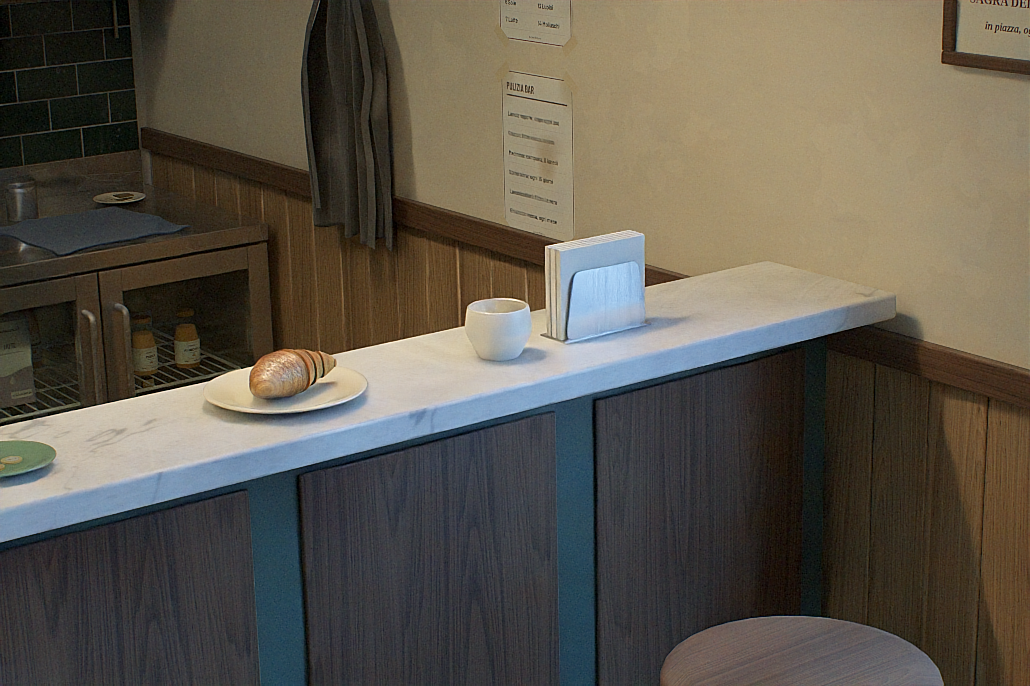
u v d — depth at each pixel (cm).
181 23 452.5
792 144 299.3
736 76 306.5
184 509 234.7
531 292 361.2
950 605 290.4
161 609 235.7
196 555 237.1
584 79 337.1
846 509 304.5
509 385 244.4
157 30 462.8
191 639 239.2
